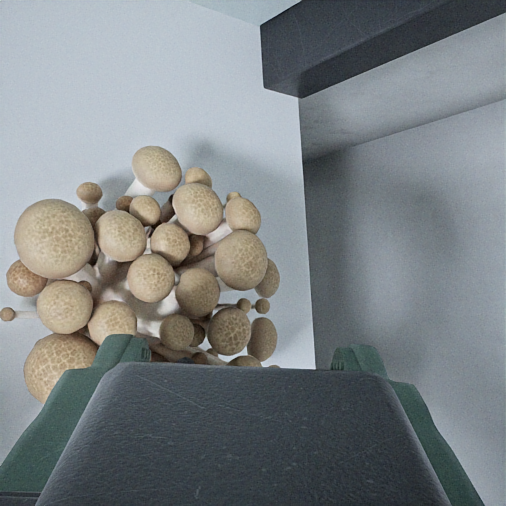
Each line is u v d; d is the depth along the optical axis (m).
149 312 0.211
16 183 0.223
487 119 0.524
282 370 0.064
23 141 0.227
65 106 0.240
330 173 0.660
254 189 0.303
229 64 0.301
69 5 0.246
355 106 0.508
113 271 0.216
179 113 0.277
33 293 0.186
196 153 0.281
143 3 0.270
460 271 0.540
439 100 0.505
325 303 0.662
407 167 0.585
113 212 0.194
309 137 0.593
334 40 0.276
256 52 0.314
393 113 0.533
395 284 0.593
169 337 0.191
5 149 0.222
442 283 0.554
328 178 0.662
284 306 0.308
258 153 0.307
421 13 0.242
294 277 0.315
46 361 0.177
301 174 0.327
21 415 0.215
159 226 0.202
